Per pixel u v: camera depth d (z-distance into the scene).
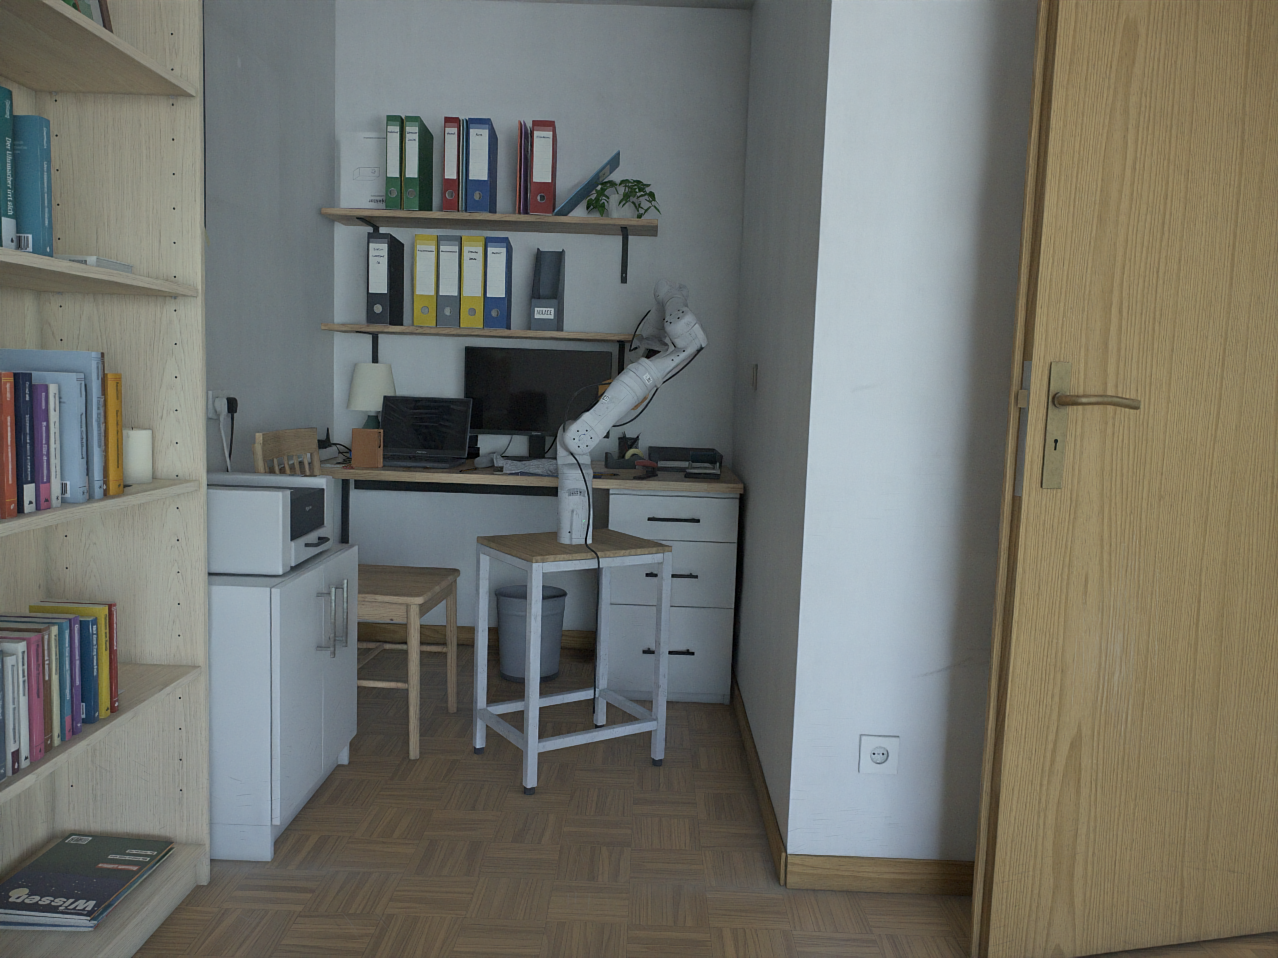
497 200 3.732
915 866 2.087
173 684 1.866
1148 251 1.742
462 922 1.925
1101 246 1.717
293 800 2.207
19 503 1.445
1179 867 1.906
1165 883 1.901
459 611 3.893
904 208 1.962
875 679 2.059
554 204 3.615
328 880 2.065
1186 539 1.828
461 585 3.882
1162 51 1.706
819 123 2.018
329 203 3.681
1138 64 1.697
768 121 2.975
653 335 3.085
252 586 2.078
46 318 1.916
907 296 1.980
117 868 1.855
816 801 2.087
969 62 1.933
